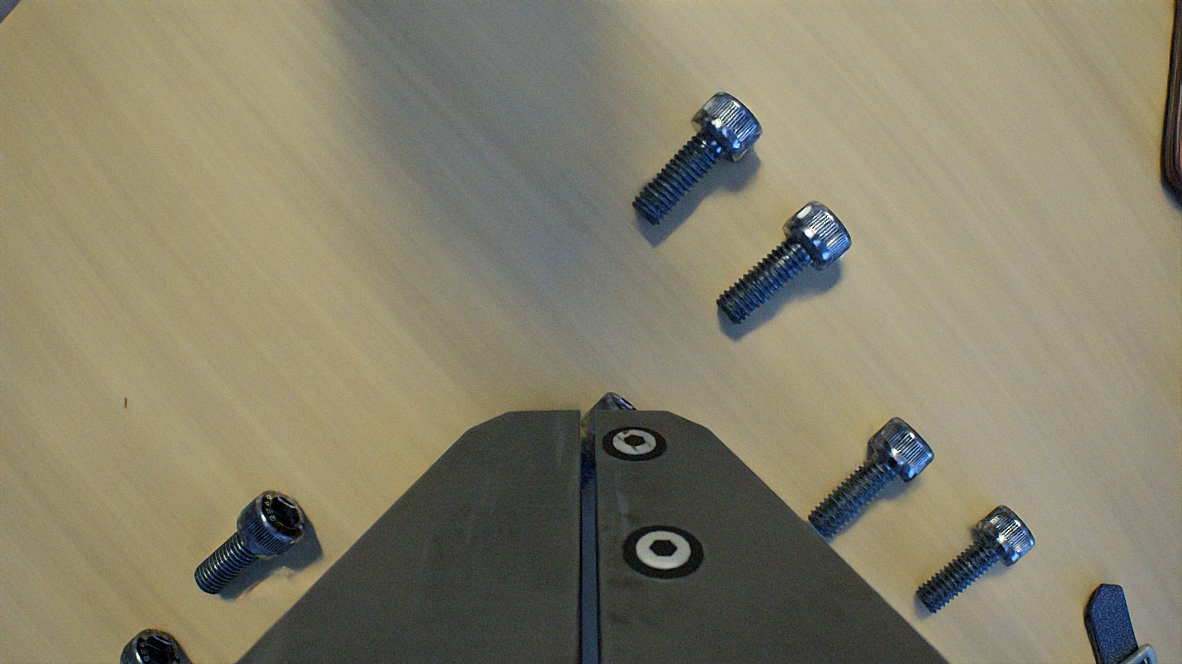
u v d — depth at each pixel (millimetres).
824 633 58
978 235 116
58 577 108
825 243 103
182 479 109
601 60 110
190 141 106
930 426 117
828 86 113
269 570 110
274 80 106
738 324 113
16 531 107
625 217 111
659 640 58
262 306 108
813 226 104
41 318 105
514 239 110
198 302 107
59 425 106
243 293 108
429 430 111
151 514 108
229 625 110
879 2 112
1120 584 122
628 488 79
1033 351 117
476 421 111
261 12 106
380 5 107
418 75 108
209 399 108
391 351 110
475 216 110
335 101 107
